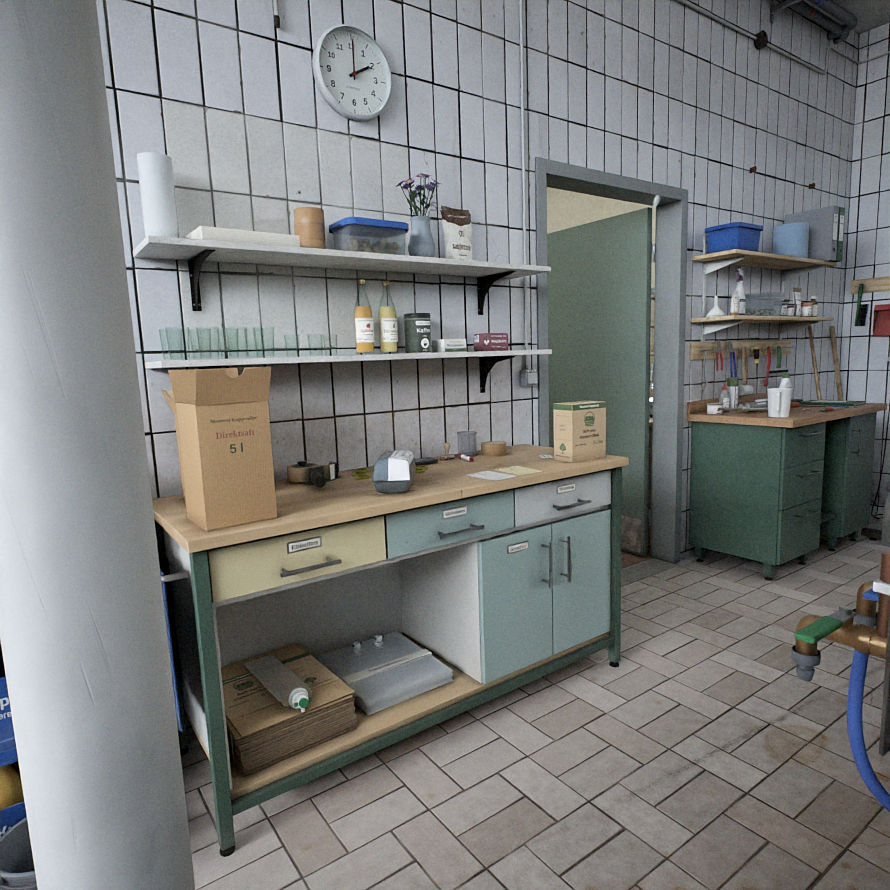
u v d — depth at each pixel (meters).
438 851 1.556
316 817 1.688
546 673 2.203
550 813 1.671
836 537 3.702
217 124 1.916
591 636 2.353
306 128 2.081
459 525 1.921
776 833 1.573
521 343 2.744
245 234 1.785
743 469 3.302
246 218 1.995
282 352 2.110
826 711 2.089
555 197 6.719
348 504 1.716
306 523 1.577
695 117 3.303
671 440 3.508
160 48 1.805
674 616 2.881
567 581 2.241
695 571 3.457
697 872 1.465
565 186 2.938
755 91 3.608
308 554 1.632
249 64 1.953
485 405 2.656
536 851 1.544
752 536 3.303
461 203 2.481
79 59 0.127
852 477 3.630
